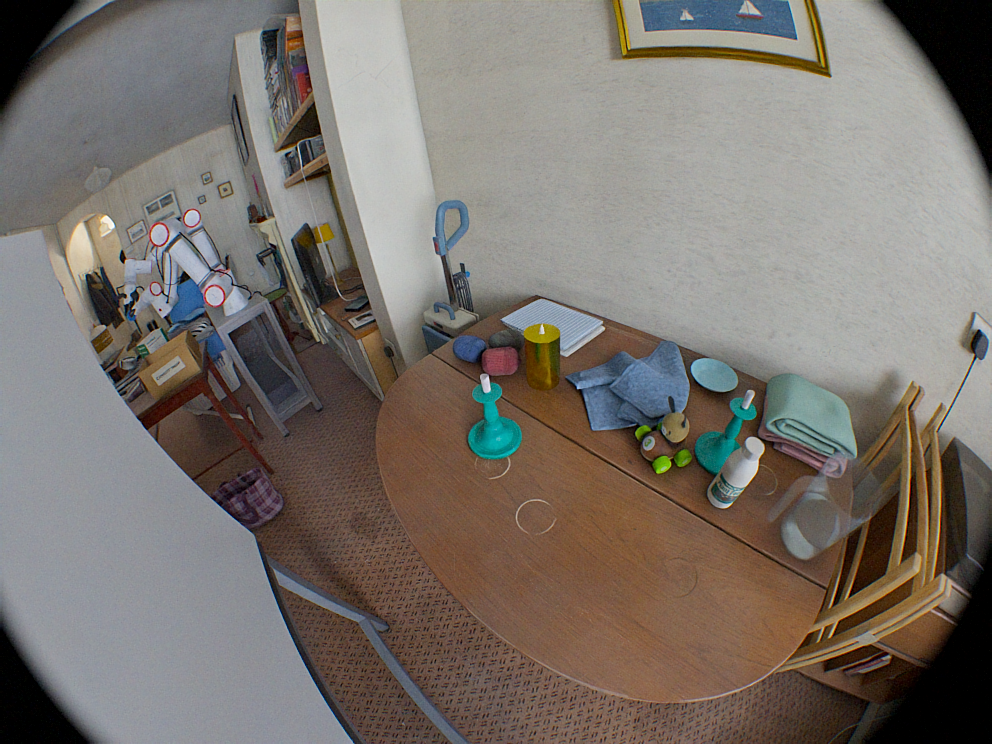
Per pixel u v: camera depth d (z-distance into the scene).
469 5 0.586
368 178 1.028
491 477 0.535
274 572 0.477
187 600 0.185
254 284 4.054
